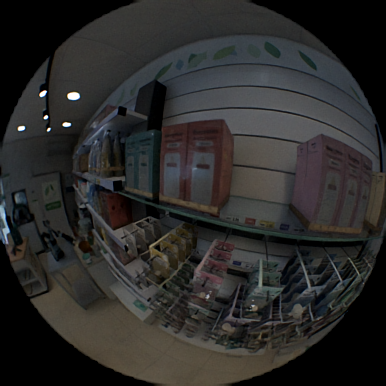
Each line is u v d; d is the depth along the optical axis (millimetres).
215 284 199
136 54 371
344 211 82
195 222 456
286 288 183
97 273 807
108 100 839
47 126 554
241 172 379
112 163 465
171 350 349
